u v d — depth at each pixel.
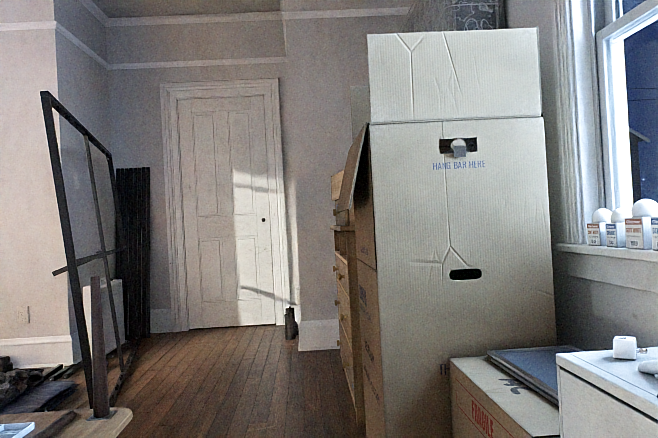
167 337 4.497
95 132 4.405
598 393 0.841
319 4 3.826
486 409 1.270
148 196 4.711
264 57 4.796
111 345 3.980
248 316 4.789
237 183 4.804
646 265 1.423
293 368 3.319
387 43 1.612
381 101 1.612
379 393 1.676
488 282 1.614
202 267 4.790
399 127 1.613
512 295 1.618
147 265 4.605
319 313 3.800
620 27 1.611
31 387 2.926
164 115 4.734
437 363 1.606
